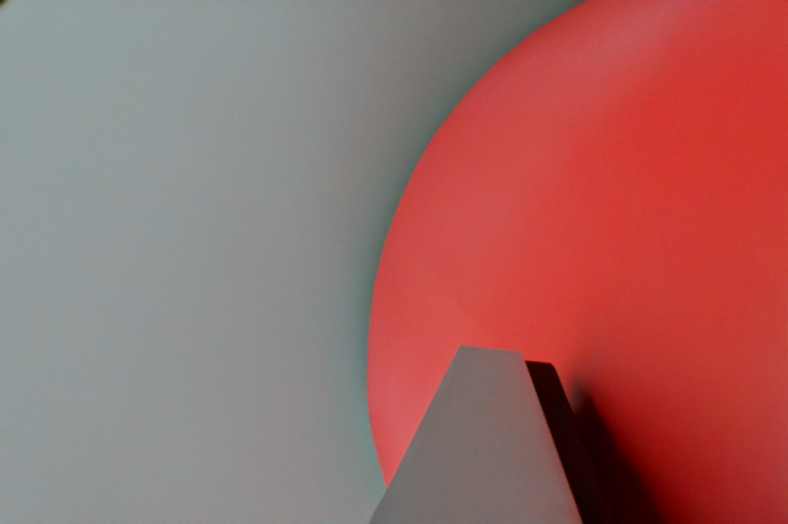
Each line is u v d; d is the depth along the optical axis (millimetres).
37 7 134
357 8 145
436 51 148
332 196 147
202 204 142
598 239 85
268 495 149
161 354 143
